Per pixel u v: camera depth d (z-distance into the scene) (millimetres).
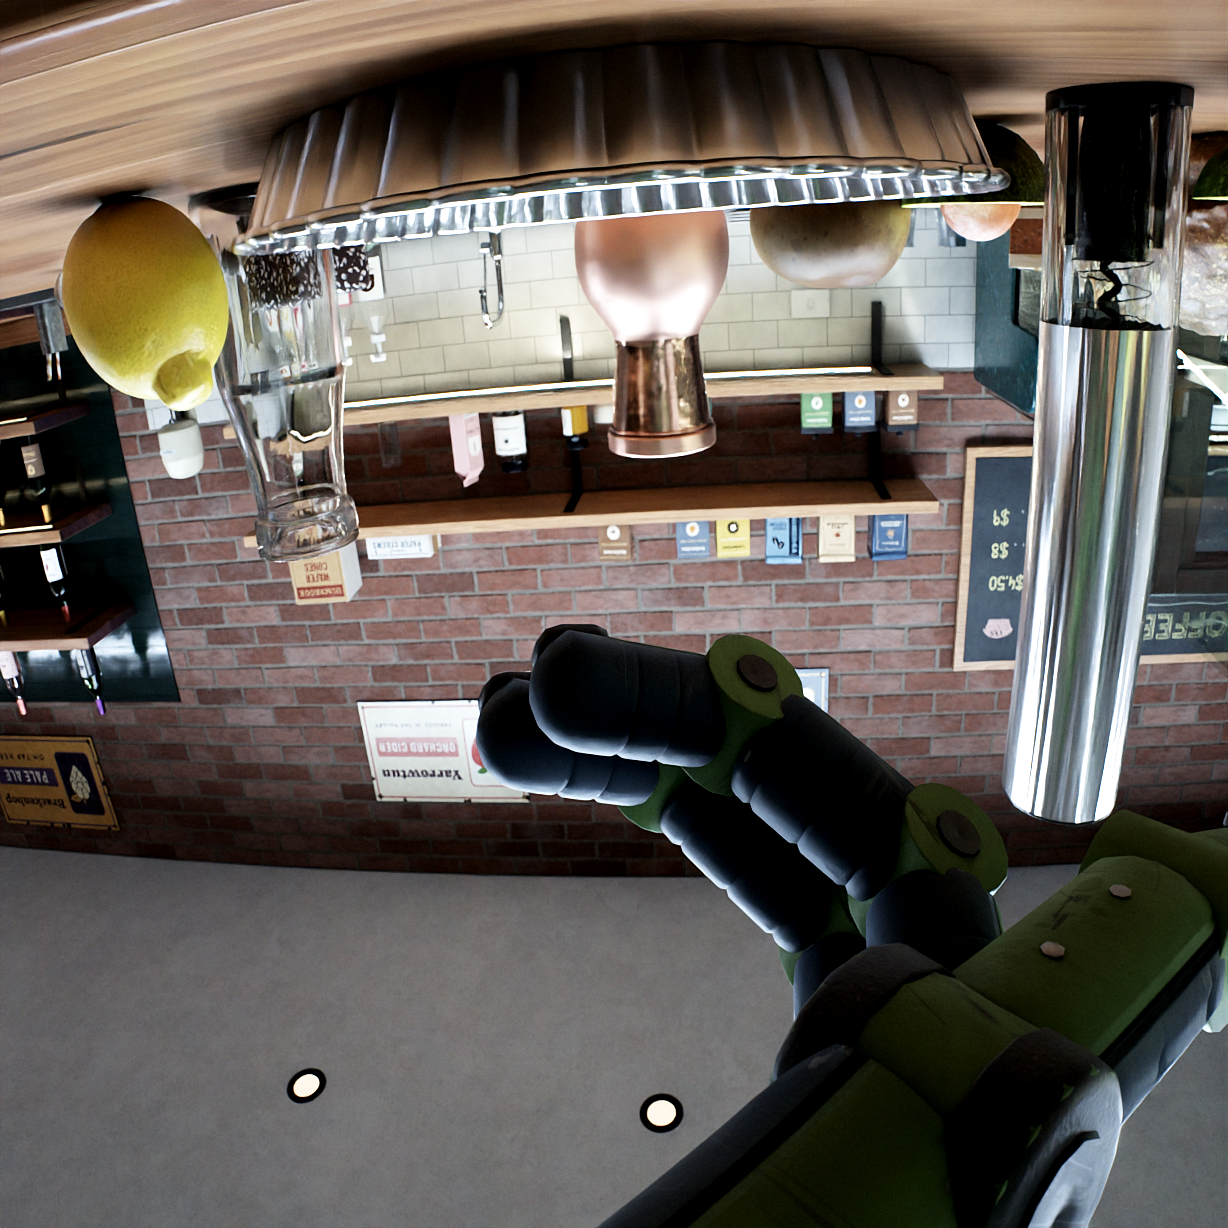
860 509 2443
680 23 167
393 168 194
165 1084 2478
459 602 2953
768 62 189
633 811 130
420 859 3363
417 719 3130
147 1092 2448
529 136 186
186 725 3276
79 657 2971
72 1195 2118
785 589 2817
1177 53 191
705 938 2958
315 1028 2688
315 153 212
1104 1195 1937
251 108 196
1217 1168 1937
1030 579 317
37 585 3115
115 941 3077
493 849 3307
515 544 2863
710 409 2479
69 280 292
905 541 2534
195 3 114
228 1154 2258
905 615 2803
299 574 2748
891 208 423
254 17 126
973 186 296
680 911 3091
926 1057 58
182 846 3500
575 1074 2487
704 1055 2513
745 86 186
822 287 476
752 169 181
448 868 3363
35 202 270
